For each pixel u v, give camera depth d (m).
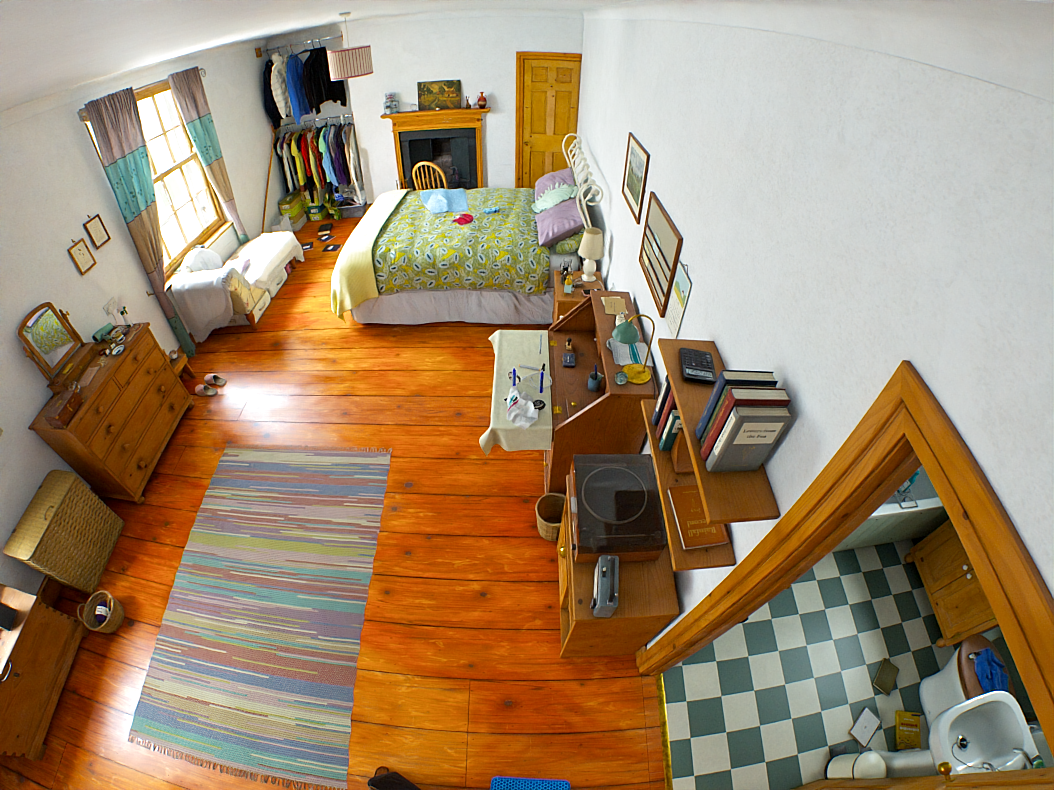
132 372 2.505
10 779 1.221
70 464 2.232
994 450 0.410
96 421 2.168
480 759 1.762
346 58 2.292
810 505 0.835
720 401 1.015
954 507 0.465
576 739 1.836
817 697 1.870
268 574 2.357
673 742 1.799
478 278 3.561
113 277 2.638
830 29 0.618
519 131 4.918
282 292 4.407
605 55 2.945
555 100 4.632
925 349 0.543
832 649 2.046
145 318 3.067
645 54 1.928
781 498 0.990
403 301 3.782
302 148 4.792
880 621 2.119
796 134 0.833
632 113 2.316
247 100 4.016
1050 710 0.262
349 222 5.555
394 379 3.502
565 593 2.053
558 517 2.692
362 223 3.829
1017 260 0.361
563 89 4.523
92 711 1.600
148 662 1.871
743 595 1.121
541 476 2.918
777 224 0.980
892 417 0.611
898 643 2.004
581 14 3.834
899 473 0.643
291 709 1.841
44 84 1.085
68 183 2.044
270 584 2.315
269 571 2.370
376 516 2.681
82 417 2.046
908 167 0.526
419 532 2.623
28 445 1.927
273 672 1.964
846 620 2.155
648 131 2.036
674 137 1.669
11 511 1.763
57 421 1.877
